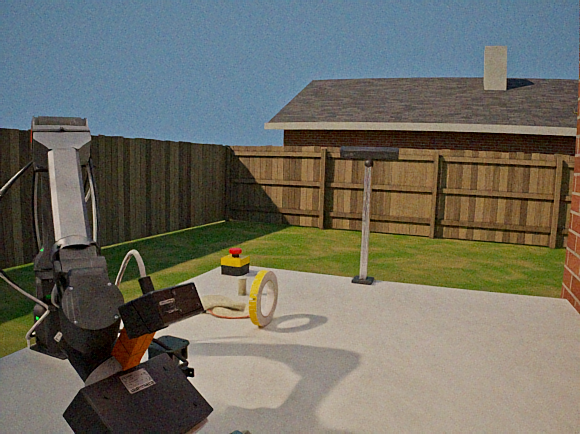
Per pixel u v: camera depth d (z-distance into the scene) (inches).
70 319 14.74
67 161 22.31
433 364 30.43
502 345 33.66
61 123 24.21
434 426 22.69
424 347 33.45
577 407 23.86
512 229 332.49
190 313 16.01
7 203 207.64
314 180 390.00
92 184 24.94
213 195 398.56
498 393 26.06
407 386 27.24
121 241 290.69
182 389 17.95
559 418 22.83
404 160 359.37
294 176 396.48
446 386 27.17
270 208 406.98
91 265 18.79
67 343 16.65
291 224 402.80
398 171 362.22
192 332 35.35
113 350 16.53
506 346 33.44
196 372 28.45
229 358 30.83
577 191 62.16
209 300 40.21
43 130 22.98
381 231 373.18
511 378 28.01
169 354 20.80
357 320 39.37
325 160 380.17
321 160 380.26
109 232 279.40
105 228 275.73
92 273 16.35
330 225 389.28
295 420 23.28
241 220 421.28
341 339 34.91
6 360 27.87
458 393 26.23
